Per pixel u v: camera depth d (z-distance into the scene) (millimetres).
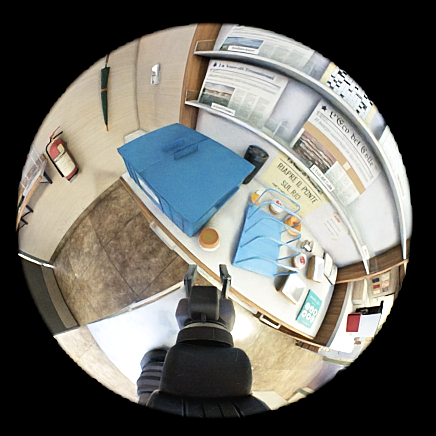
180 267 1041
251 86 220
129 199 1187
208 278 943
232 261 385
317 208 418
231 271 370
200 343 53
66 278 560
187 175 292
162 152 314
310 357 619
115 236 990
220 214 447
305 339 333
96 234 927
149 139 335
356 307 255
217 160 341
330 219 389
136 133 860
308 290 387
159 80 362
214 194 284
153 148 316
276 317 322
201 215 255
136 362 178
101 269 810
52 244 493
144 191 399
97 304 633
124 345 209
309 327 296
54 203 434
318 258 415
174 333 302
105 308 652
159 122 690
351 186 218
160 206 367
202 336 55
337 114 122
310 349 525
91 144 556
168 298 360
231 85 246
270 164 458
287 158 386
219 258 380
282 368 582
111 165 935
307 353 680
